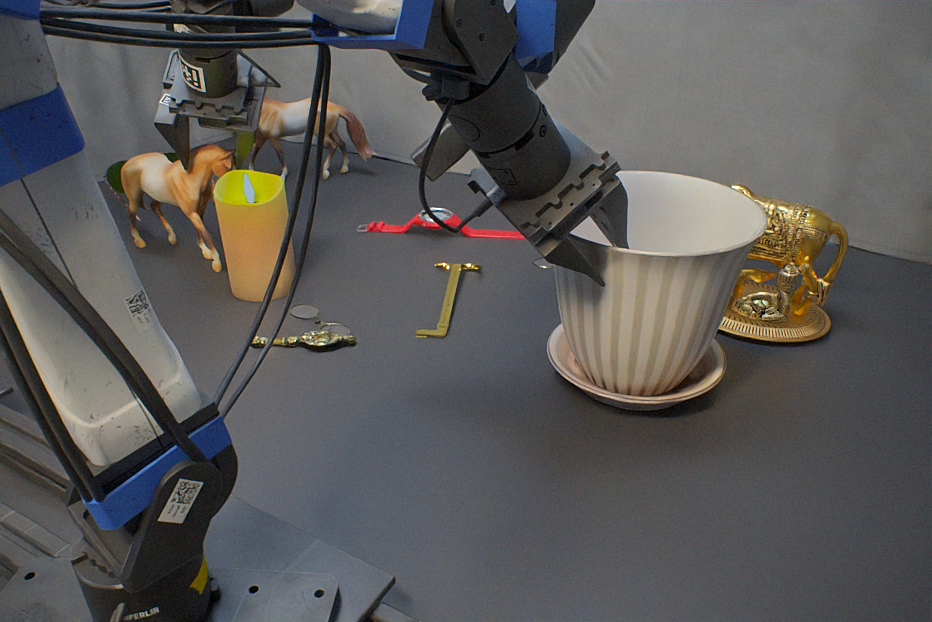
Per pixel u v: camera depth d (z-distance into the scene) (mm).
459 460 615
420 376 722
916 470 601
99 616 392
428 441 637
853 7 859
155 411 330
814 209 758
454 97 441
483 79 422
